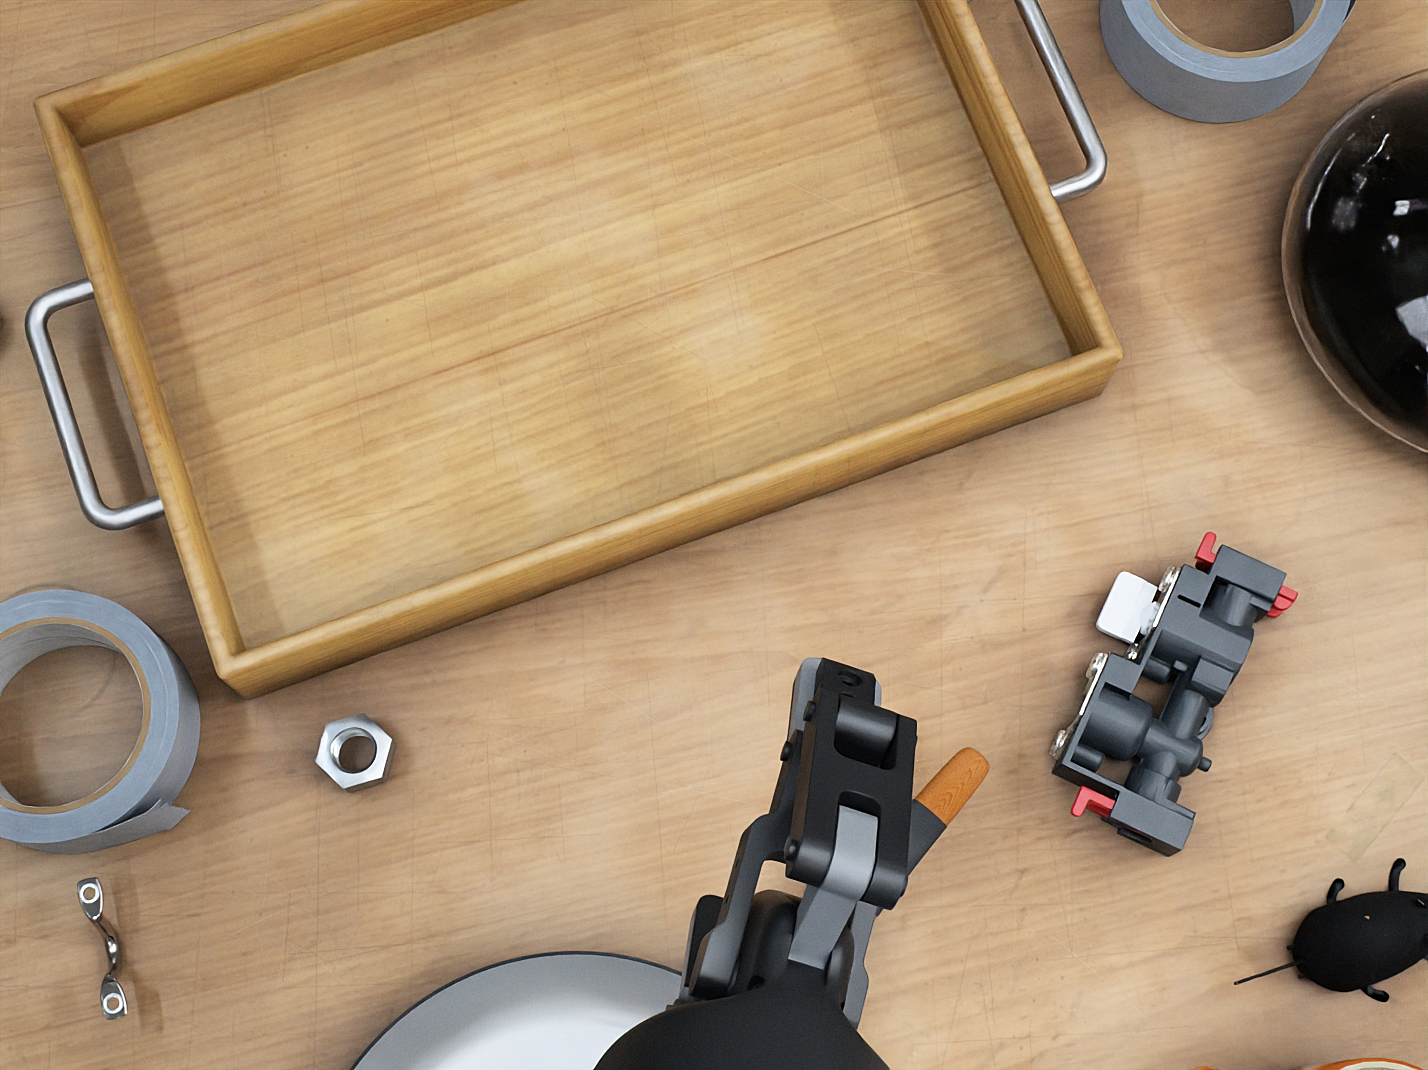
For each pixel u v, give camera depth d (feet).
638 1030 1.585
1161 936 3.179
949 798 3.073
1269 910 3.189
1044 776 3.238
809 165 3.453
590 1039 3.131
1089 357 3.214
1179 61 3.370
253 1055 3.133
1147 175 3.482
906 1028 3.145
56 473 3.352
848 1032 1.576
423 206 3.434
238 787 3.231
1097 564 3.320
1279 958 3.172
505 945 3.174
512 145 3.461
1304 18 3.474
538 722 3.257
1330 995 3.159
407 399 3.353
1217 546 3.328
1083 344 3.300
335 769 3.184
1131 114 3.509
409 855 3.206
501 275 3.405
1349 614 3.302
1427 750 3.249
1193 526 3.336
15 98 3.511
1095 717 3.169
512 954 3.170
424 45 3.504
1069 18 3.552
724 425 3.344
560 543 3.140
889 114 3.476
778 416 3.348
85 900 3.112
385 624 3.130
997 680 3.275
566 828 3.217
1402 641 3.291
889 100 3.482
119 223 3.425
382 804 3.225
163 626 3.292
